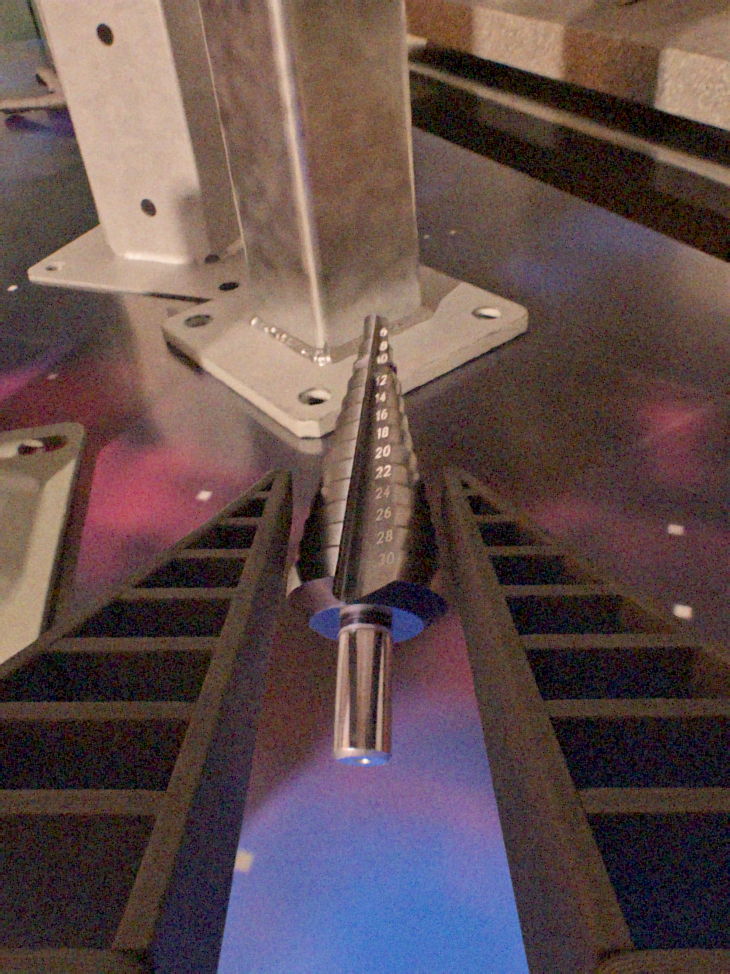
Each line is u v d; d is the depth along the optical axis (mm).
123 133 463
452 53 936
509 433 337
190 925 71
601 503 298
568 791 74
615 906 61
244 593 115
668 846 73
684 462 312
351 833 211
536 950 79
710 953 57
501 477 315
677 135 628
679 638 101
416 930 191
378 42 324
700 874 74
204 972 77
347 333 379
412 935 191
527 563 128
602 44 632
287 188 339
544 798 75
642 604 109
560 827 70
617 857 73
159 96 440
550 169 739
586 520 292
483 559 125
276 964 189
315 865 206
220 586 130
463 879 199
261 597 122
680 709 86
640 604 110
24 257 535
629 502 297
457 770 222
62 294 484
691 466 309
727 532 281
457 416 349
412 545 154
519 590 115
